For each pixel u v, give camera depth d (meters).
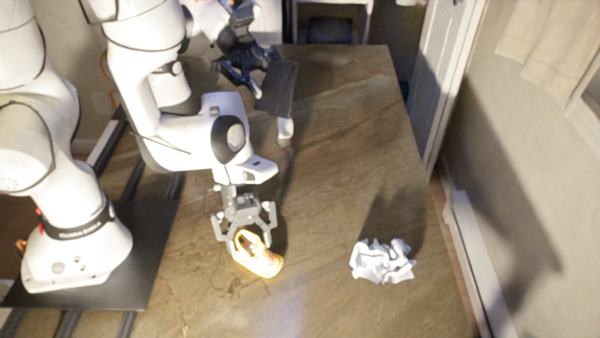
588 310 1.033
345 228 0.998
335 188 1.097
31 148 0.607
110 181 1.112
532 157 1.314
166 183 1.107
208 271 0.909
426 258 0.936
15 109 0.643
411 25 2.504
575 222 1.094
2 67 0.562
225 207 0.858
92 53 1.892
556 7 0.980
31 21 0.573
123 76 0.619
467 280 1.640
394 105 1.381
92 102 2.080
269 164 0.822
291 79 0.800
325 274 0.904
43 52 0.609
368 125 1.300
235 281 0.891
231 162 0.802
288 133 1.215
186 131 0.709
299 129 1.283
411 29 2.521
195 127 0.706
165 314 0.834
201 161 0.717
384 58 1.618
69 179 0.706
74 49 1.881
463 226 1.728
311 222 1.011
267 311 0.840
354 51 1.659
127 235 0.921
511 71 1.468
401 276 0.898
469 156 1.830
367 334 0.806
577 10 0.961
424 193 1.085
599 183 1.008
